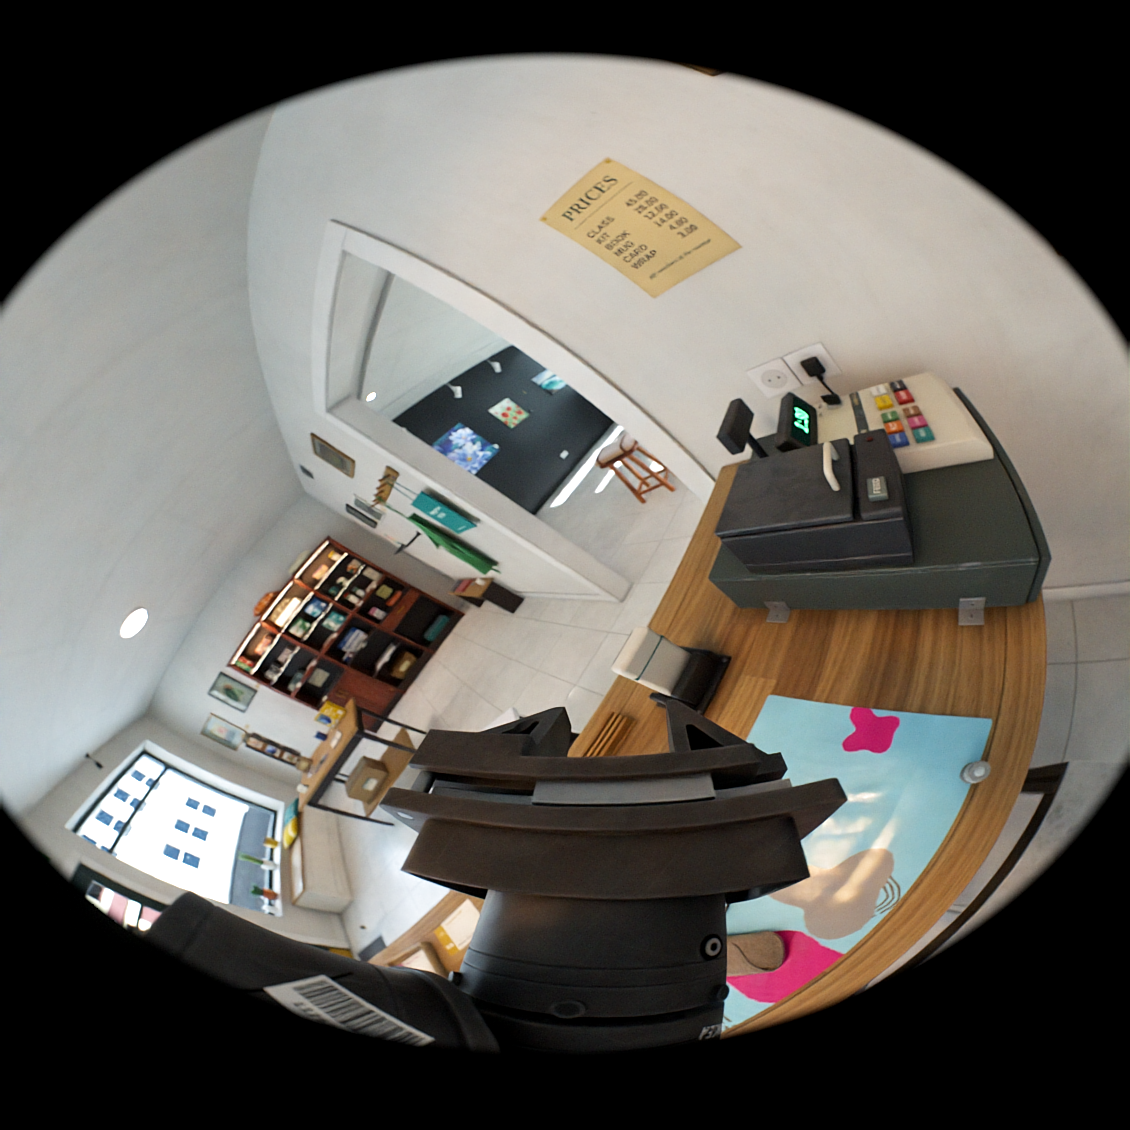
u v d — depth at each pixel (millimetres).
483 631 3470
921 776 149
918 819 114
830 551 292
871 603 316
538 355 713
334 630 3512
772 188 158
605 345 633
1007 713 117
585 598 2502
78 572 765
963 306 160
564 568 2070
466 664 3172
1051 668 294
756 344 478
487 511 1825
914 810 126
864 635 314
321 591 3687
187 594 2303
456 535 2470
